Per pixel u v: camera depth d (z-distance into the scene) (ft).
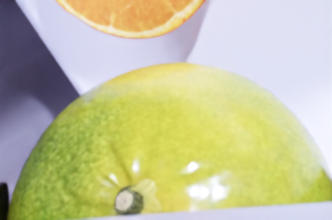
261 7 0.737
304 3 0.720
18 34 1.275
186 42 0.782
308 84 0.752
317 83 0.748
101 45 0.820
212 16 0.759
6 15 1.232
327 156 0.778
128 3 0.666
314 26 0.725
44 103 1.208
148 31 0.667
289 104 0.769
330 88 0.746
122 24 0.676
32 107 1.181
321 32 0.725
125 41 0.807
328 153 0.776
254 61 0.763
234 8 0.747
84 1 0.682
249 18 0.746
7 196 0.396
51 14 0.827
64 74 1.314
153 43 0.796
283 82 0.761
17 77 1.238
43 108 1.196
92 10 0.682
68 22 0.823
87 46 0.827
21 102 1.180
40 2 0.826
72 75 0.854
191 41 0.779
